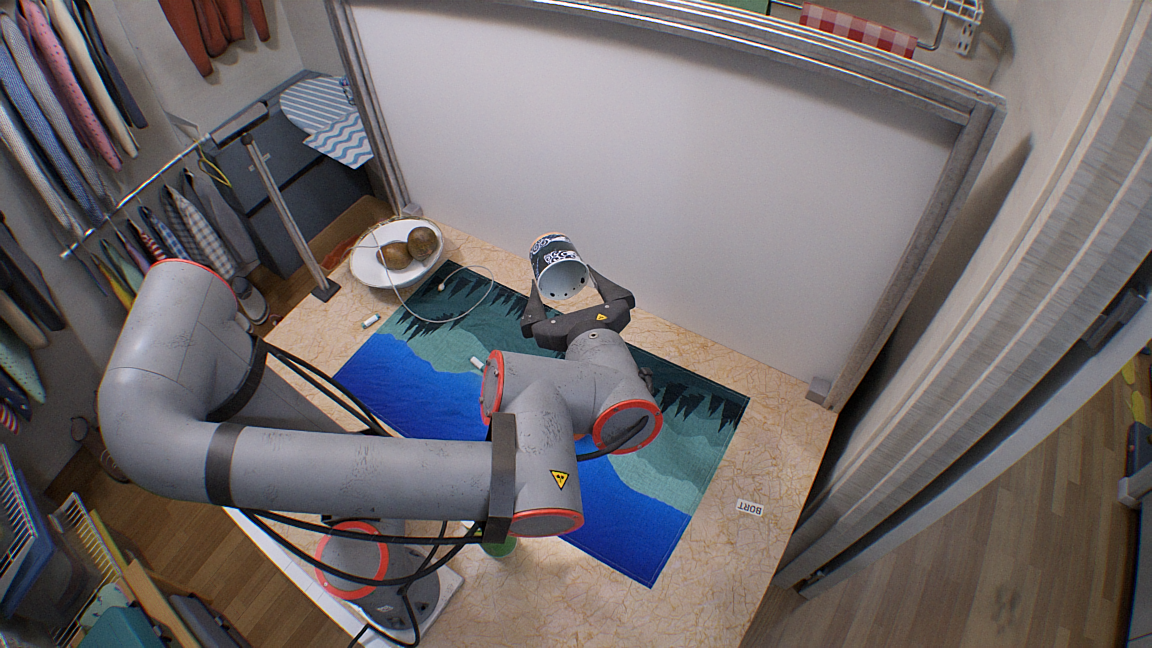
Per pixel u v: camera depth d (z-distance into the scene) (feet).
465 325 4.057
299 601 5.019
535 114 3.247
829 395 3.356
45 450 5.603
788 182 2.620
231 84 6.558
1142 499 4.511
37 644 3.160
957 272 2.416
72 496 4.497
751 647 4.616
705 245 3.259
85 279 5.641
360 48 3.622
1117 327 1.460
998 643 4.217
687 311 3.794
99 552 4.413
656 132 2.863
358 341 4.013
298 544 3.032
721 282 3.404
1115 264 1.300
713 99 2.525
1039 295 1.571
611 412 1.855
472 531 1.868
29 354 4.242
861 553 3.630
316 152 7.511
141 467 1.257
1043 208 1.438
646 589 2.838
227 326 1.715
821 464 4.343
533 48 2.880
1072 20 1.433
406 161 4.399
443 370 3.815
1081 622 4.100
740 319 3.544
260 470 1.365
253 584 5.108
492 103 3.373
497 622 2.752
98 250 5.696
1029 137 1.789
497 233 4.417
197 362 1.520
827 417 3.430
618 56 2.636
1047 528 4.896
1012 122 2.121
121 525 5.439
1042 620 4.247
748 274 3.224
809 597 4.788
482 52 3.095
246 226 7.284
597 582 2.878
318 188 7.829
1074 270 1.390
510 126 3.441
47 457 5.651
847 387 3.212
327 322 4.145
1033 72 1.904
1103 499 4.951
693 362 3.764
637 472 3.283
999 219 1.949
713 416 3.492
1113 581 4.279
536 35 2.802
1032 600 4.418
